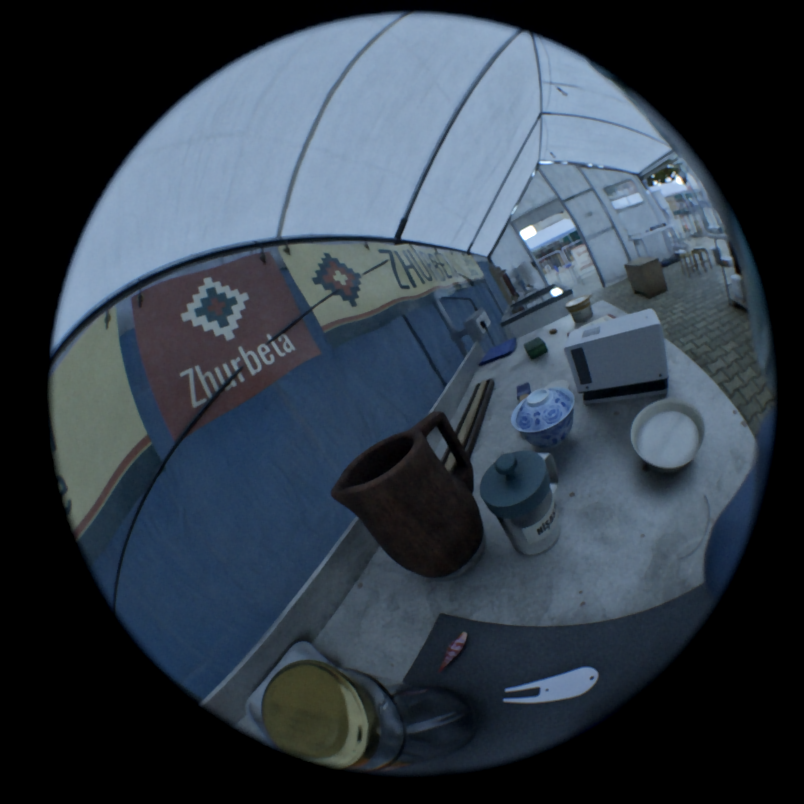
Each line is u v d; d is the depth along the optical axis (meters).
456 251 2.407
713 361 0.545
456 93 0.503
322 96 0.243
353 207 0.809
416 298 1.149
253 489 0.448
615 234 2.657
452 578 0.227
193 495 0.311
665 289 1.574
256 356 0.458
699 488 0.082
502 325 1.478
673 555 0.068
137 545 0.136
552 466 0.238
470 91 0.491
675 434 0.142
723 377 0.413
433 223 1.501
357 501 0.201
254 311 0.484
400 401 0.978
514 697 0.053
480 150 1.073
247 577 0.330
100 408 0.117
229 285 0.429
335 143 0.461
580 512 0.202
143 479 0.188
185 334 0.320
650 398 0.231
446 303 1.635
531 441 0.320
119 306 0.178
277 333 0.519
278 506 0.488
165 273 0.283
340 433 0.717
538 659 0.079
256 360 0.456
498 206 2.504
